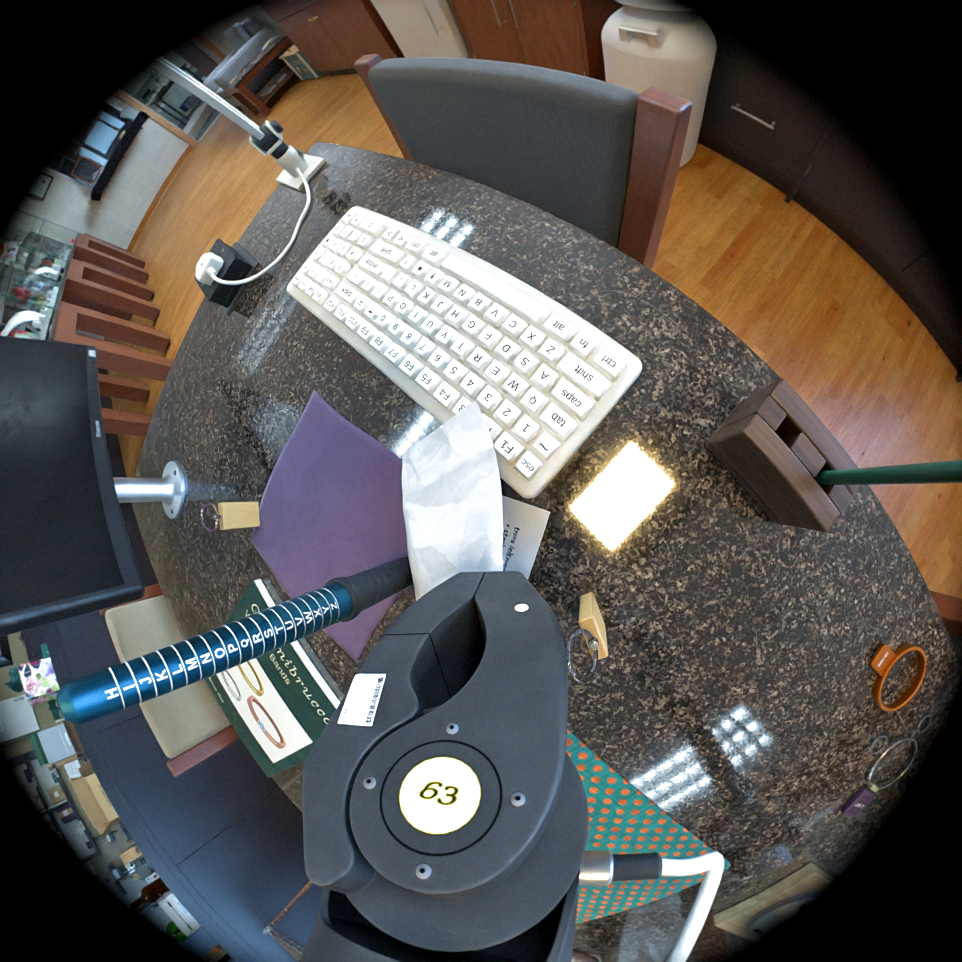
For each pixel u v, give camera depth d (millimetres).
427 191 269
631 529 217
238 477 360
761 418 136
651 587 212
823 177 435
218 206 1769
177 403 432
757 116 438
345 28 831
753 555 186
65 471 209
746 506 188
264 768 363
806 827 139
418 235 257
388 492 282
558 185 243
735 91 414
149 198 2441
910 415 522
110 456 2135
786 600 175
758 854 154
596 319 222
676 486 206
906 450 537
